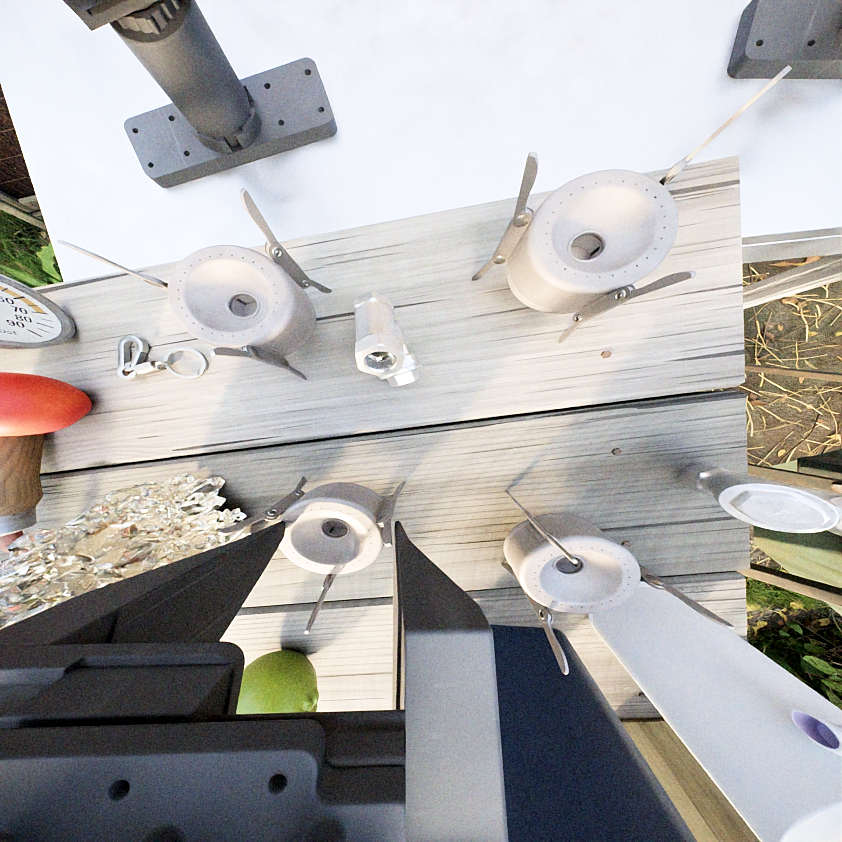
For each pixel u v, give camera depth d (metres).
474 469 0.158
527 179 0.076
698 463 0.150
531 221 0.094
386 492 0.164
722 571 0.160
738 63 0.175
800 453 0.922
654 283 0.083
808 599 0.984
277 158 0.205
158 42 0.140
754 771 0.086
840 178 0.188
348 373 0.152
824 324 0.849
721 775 0.093
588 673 0.147
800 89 0.180
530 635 0.168
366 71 0.192
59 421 0.143
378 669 0.188
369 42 0.189
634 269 0.094
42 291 0.154
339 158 0.203
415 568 0.071
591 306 0.110
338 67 0.193
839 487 0.279
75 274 0.230
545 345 0.144
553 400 0.148
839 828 0.075
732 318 0.136
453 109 0.193
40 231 0.936
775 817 0.080
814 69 0.174
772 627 1.042
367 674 0.189
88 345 0.158
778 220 0.194
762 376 0.874
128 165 0.212
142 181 0.214
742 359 0.139
